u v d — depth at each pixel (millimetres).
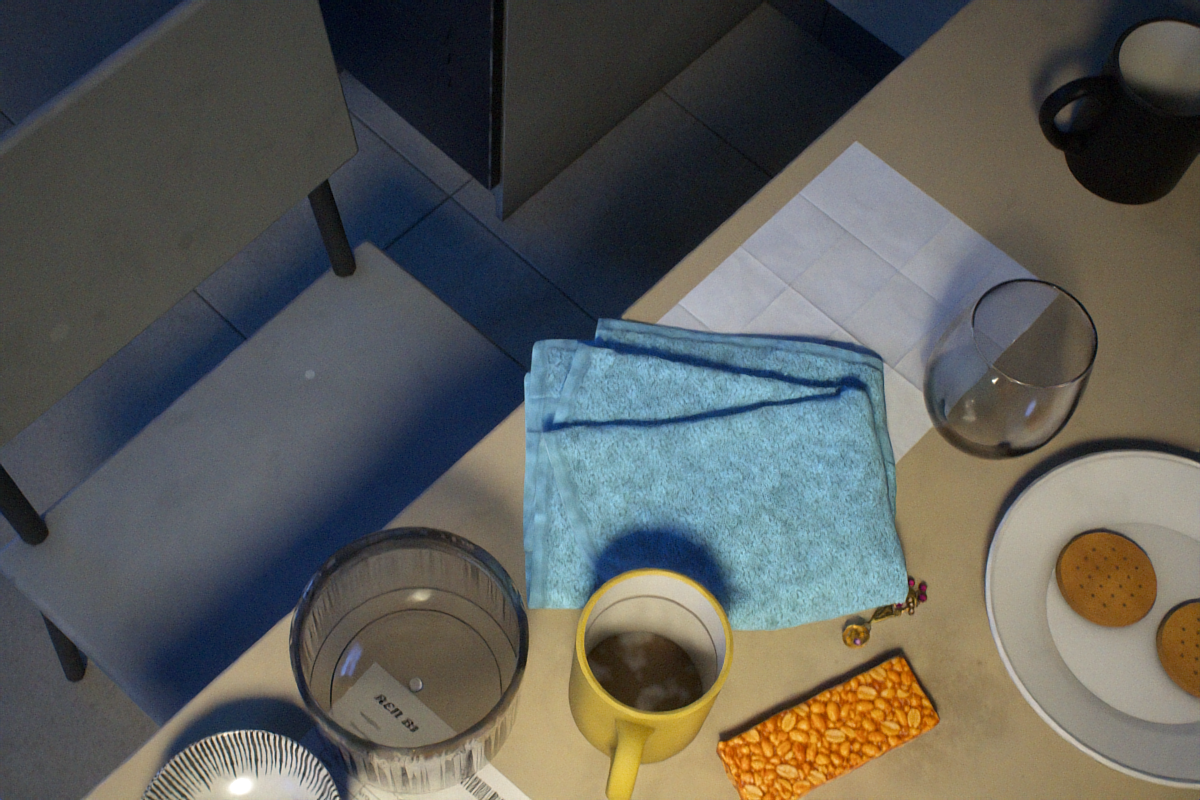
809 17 2038
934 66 1109
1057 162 1077
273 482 1256
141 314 1144
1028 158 1078
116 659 1187
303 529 1240
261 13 1070
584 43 1755
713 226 1924
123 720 1620
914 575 938
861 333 1010
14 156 976
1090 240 1050
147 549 1226
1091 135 1035
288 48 1109
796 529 912
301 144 1177
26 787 1587
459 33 1632
